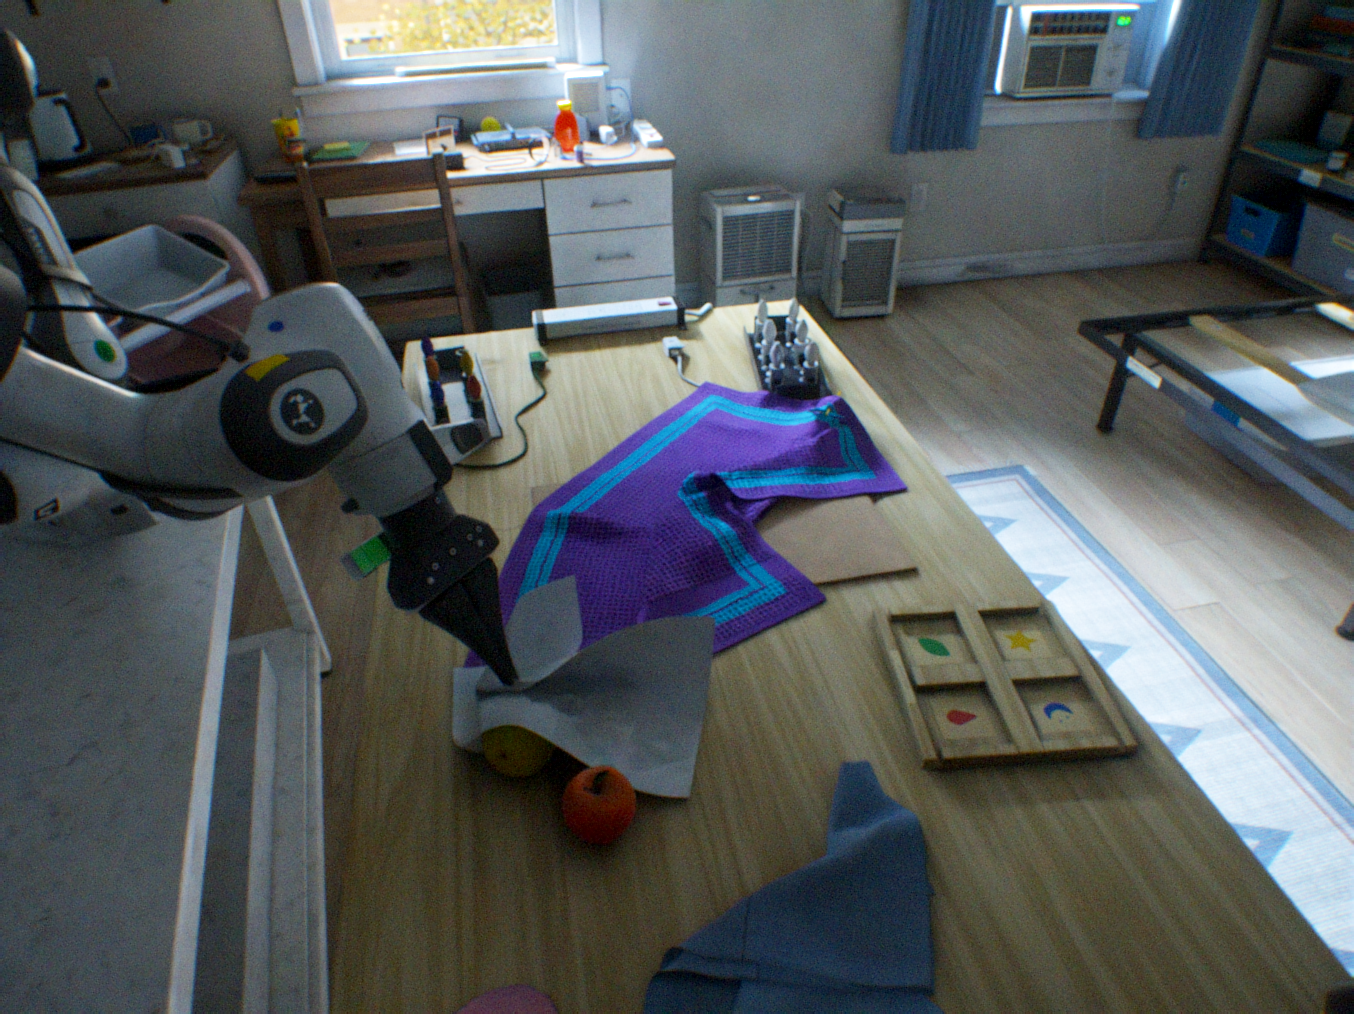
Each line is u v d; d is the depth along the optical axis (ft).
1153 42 10.885
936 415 8.969
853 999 1.956
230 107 9.041
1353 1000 1.762
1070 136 11.165
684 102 9.981
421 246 7.932
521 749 2.386
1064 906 2.129
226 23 8.589
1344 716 5.548
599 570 3.240
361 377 2.084
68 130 8.230
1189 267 12.387
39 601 3.701
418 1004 1.978
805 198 10.952
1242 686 5.802
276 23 8.686
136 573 3.849
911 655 2.841
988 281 12.042
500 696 2.579
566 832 2.353
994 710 2.638
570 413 4.287
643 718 2.648
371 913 2.167
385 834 2.358
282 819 4.600
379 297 8.282
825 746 2.570
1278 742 5.382
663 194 8.575
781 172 10.694
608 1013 1.955
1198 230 12.400
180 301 7.304
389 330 10.798
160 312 7.224
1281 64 11.138
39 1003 2.282
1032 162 11.275
